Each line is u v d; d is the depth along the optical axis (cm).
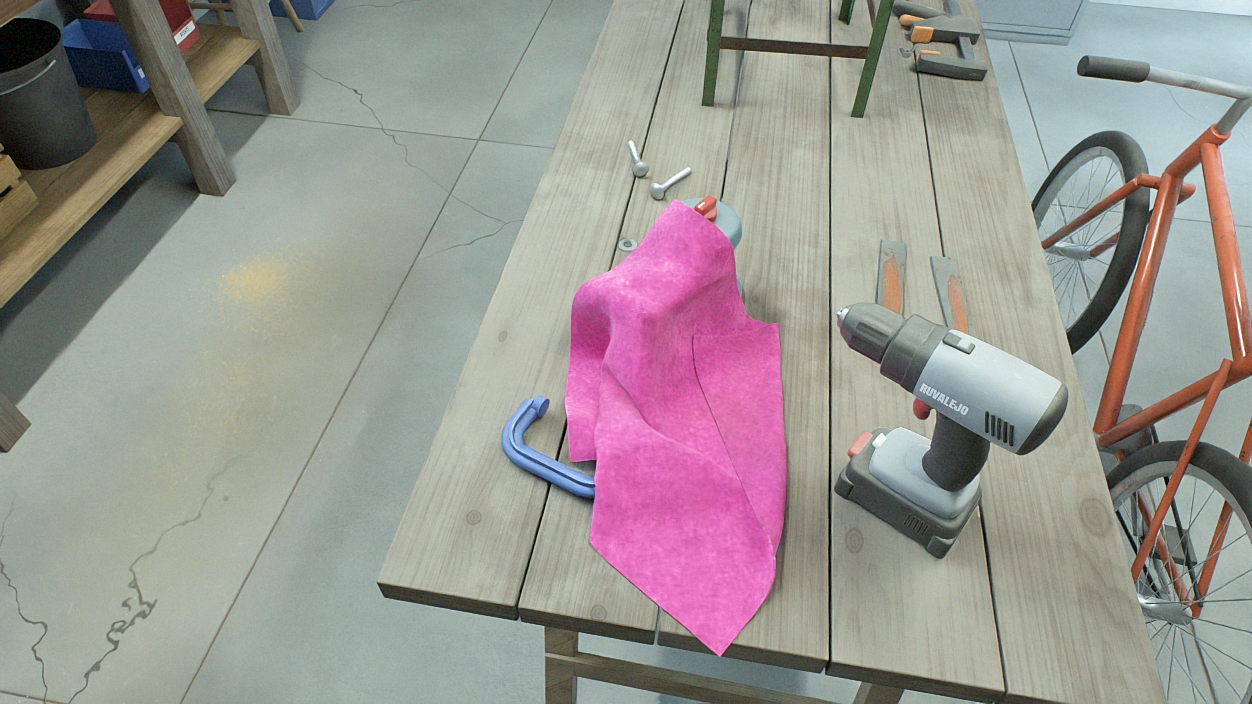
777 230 107.3
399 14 309.6
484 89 273.4
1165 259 219.0
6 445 170.2
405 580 72.8
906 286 100.2
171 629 145.7
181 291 204.9
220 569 153.8
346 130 255.4
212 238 219.0
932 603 72.1
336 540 158.2
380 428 176.7
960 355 62.9
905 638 69.9
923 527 74.1
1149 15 318.6
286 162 243.2
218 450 172.2
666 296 83.8
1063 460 82.9
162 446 172.7
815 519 77.7
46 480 166.5
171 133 209.4
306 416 178.7
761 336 92.7
